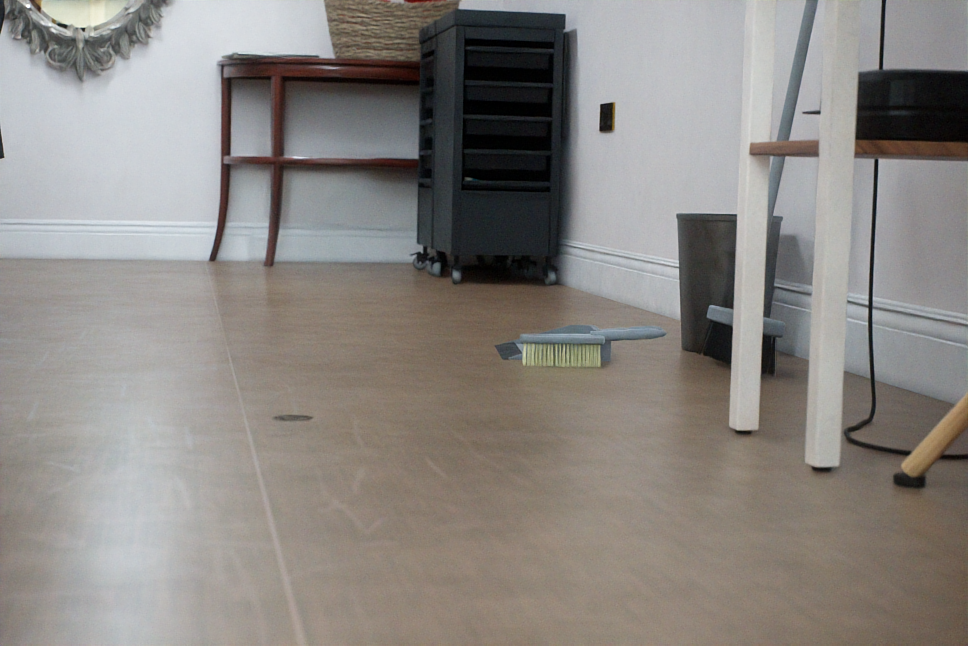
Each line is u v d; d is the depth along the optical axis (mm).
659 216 4080
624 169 4404
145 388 2451
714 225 3078
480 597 1283
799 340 3110
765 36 2083
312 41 5925
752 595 1309
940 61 2571
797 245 3166
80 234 5807
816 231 1869
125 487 1691
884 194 2775
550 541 1486
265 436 2035
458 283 4945
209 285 4647
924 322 2602
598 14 4685
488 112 5274
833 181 1837
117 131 5813
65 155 5783
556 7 5210
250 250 5943
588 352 2858
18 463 1812
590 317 3879
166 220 5884
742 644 1170
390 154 6032
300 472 1798
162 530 1494
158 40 5808
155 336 3209
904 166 2698
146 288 4476
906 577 1382
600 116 4629
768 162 2103
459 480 1773
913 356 2626
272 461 1862
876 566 1419
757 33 2080
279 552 1418
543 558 1420
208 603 1247
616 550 1457
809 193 3106
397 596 1281
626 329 3070
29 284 4523
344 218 6021
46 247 5787
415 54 5672
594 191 4723
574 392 2520
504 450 1973
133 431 2050
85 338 3142
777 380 2733
